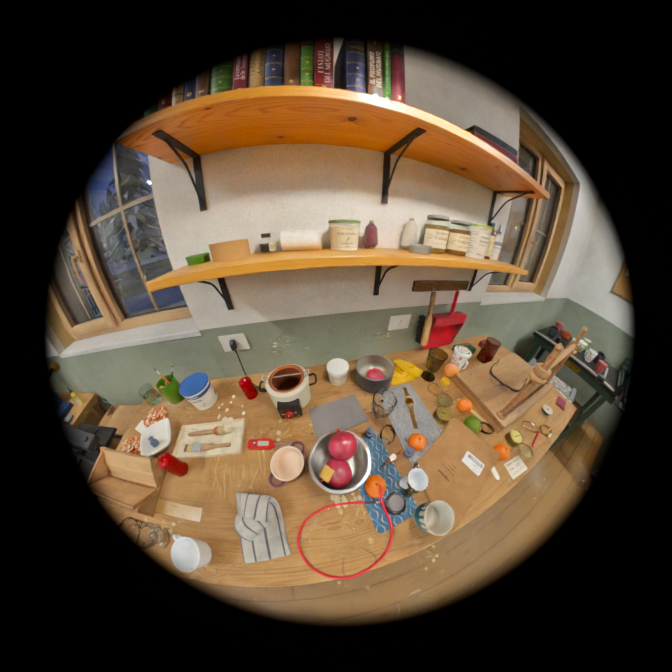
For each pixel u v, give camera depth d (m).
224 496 0.334
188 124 0.155
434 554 0.558
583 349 0.816
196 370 0.667
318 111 0.209
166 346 0.564
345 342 0.779
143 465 0.290
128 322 0.568
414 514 0.296
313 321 0.677
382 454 0.463
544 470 0.775
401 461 0.443
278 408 0.512
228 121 0.190
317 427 0.543
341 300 0.654
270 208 0.426
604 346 0.841
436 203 0.510
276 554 0.233
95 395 0.536
